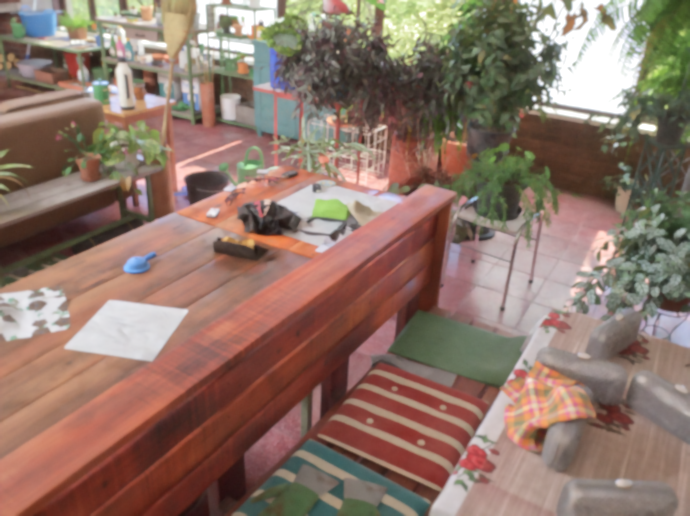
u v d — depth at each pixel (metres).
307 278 1.542
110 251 1.943
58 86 6.410
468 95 3.491
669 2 2.767
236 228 2.128
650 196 3.118
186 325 1.601
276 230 2.093
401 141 4.022
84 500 1.069
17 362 1.434
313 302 1.467
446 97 3.472
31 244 3.550
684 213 2.626
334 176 3.609
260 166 4.303
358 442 1.625
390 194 2.476
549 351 1.381
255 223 2.097
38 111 3.215
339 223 2.201
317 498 1.434
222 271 1.863
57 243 3.576
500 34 3.309
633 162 4.417
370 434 1.646
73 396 1.340
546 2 4.422
